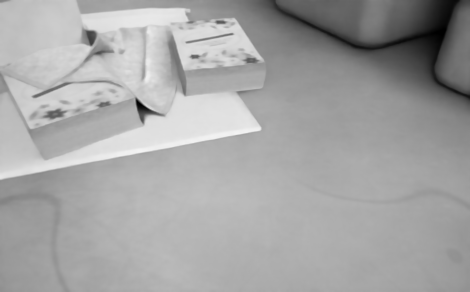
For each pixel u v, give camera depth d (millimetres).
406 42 653
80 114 390
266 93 517
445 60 501
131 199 356
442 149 416
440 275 291
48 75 451
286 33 691
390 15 585
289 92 518
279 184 371
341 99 502
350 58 604
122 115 419
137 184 372
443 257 304
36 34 513
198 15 769
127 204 351
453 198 357
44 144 383
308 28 710
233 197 357
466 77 485
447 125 453
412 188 367
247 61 498
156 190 365
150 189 366
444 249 311
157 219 336
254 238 319
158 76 526
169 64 567
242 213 341
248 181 375
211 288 283
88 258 304
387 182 374
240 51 524
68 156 399
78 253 308
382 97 506
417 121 460
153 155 408
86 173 386
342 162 398
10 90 431
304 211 343
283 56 612
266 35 684
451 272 293
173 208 346
